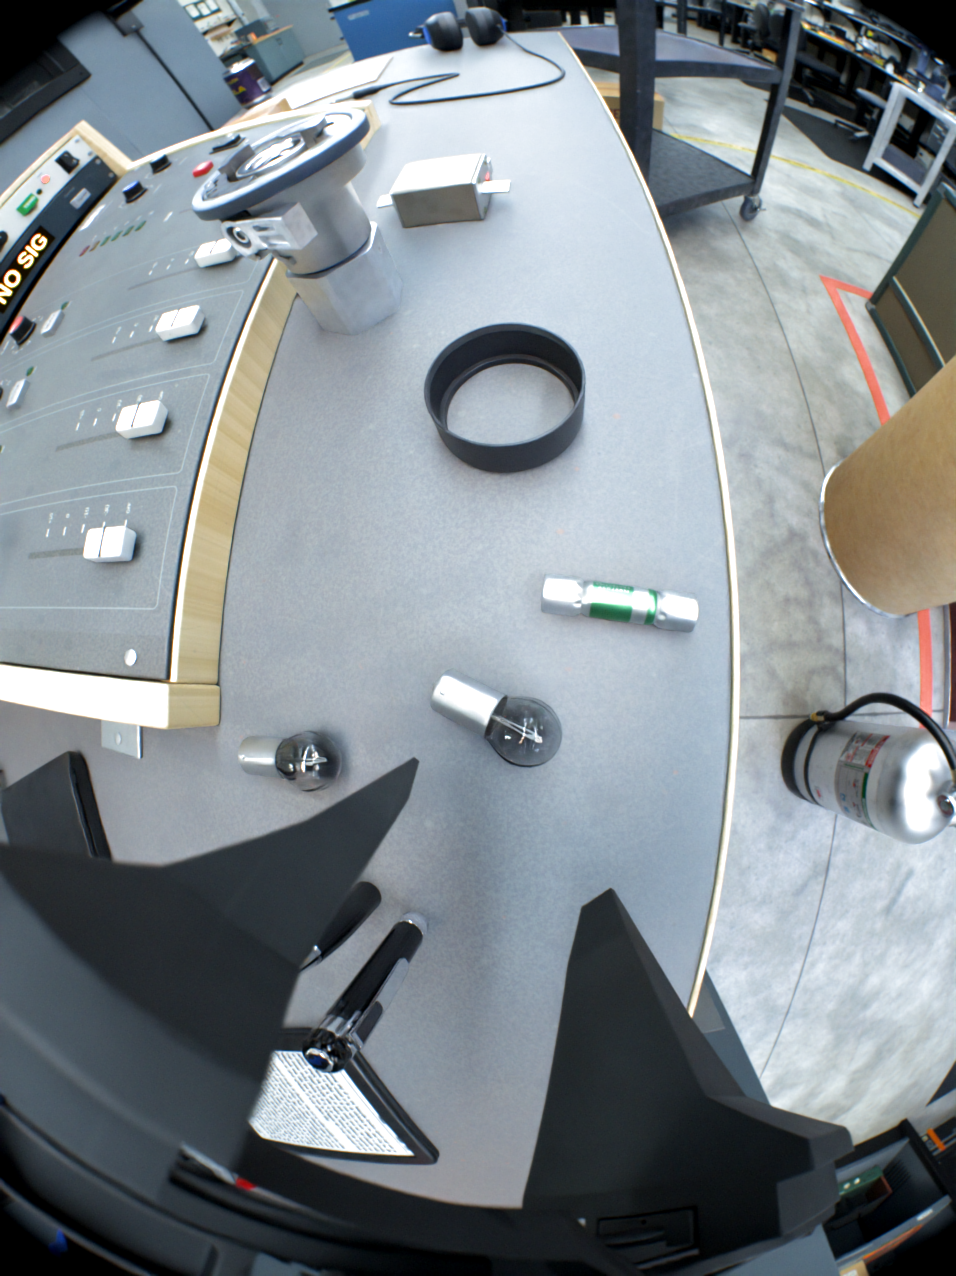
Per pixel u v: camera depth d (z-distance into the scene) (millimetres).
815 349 855
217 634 177
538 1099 137
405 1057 149
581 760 151
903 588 641
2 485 144
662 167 781
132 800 184
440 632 163
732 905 790
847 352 835
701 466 152
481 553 163
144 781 183
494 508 164
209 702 169
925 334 618
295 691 171
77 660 144
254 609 178
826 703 797
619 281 165
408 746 161
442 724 160
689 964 135
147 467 154
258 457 186
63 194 124
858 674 786
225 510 176
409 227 190
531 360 164
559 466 162
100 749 191
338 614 171
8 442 146
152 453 154
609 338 163
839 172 853
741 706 833
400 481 172
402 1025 151
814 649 813
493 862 152
